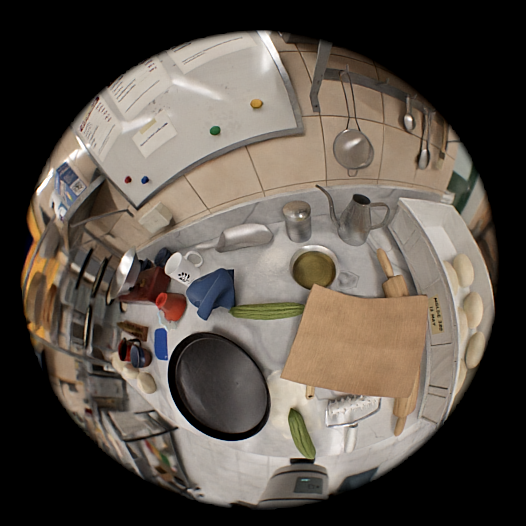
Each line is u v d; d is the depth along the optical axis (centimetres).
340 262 31.3
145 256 58.8
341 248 32.8
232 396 23.3
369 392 12.8
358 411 13.2
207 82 7.3
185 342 32.2
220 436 16.0
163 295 35.0
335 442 9.9
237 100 13.1
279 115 16.8
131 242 52.9
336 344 22.5
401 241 24.6
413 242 19.2
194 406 23.0
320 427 14.1
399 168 19.9
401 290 17.9
